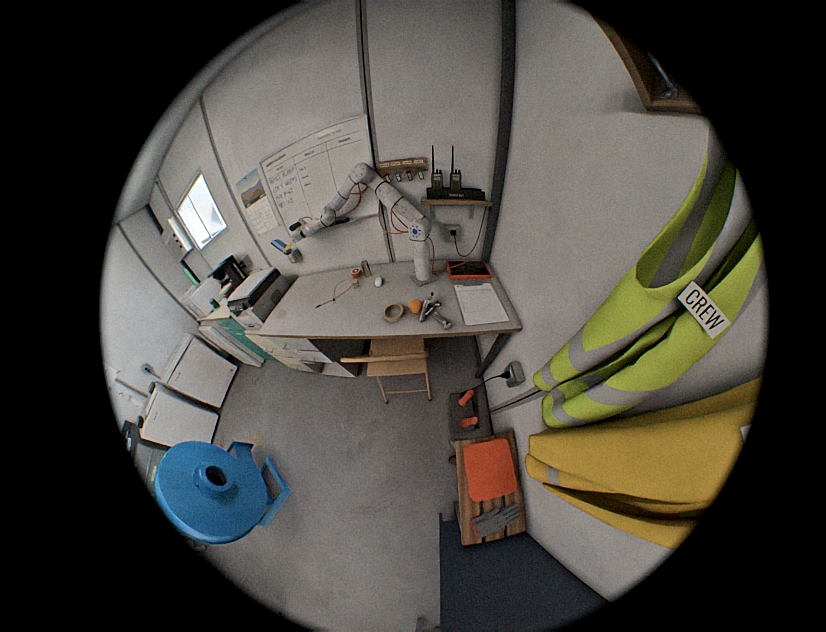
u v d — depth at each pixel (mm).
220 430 562
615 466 82
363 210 736
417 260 759
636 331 106
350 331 640
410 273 927
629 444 79
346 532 392
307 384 1166
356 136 430
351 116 354
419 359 930
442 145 517
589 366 201
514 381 612
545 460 244
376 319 685
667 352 64
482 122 417
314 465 701
